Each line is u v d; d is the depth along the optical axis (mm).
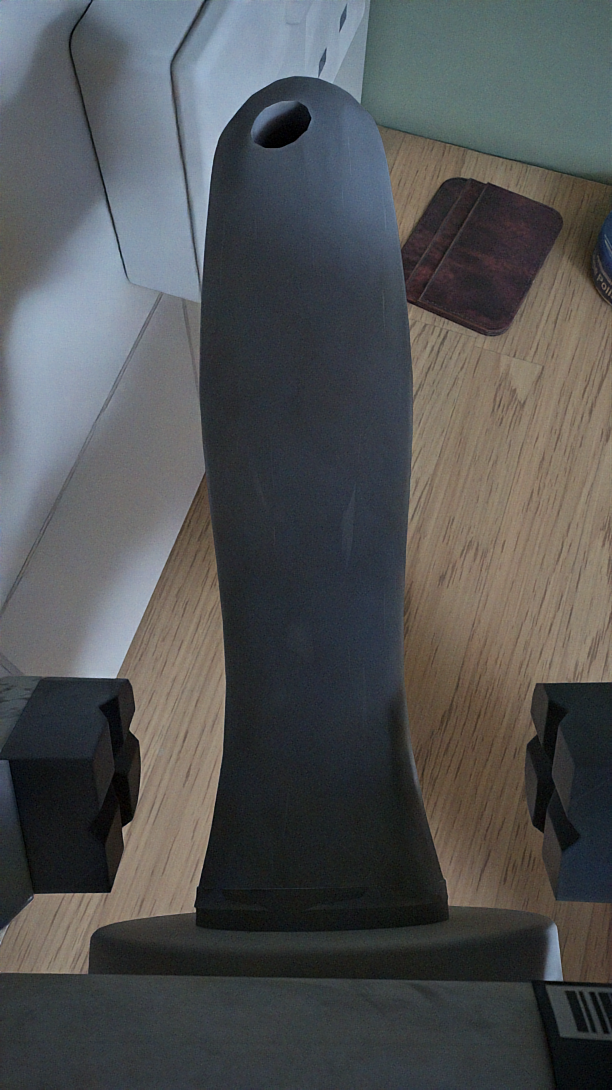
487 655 413
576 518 441
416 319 487
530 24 461
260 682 102
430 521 439
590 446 457
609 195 524
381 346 113
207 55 193
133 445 325
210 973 77
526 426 461
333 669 100
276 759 97
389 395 112
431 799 387
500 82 495
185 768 390
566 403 467
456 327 485
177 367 347
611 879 89
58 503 274
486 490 446
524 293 489
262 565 106
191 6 200
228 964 76
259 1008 50
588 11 445
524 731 399
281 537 106
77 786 86
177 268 256
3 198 192
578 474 451
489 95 505
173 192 228
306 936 82
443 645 414
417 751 395
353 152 123
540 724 96
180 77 193
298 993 51
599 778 83
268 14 219
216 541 113
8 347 214
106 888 92
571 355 479
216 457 114
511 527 439
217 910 92
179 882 372
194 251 247
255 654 103
